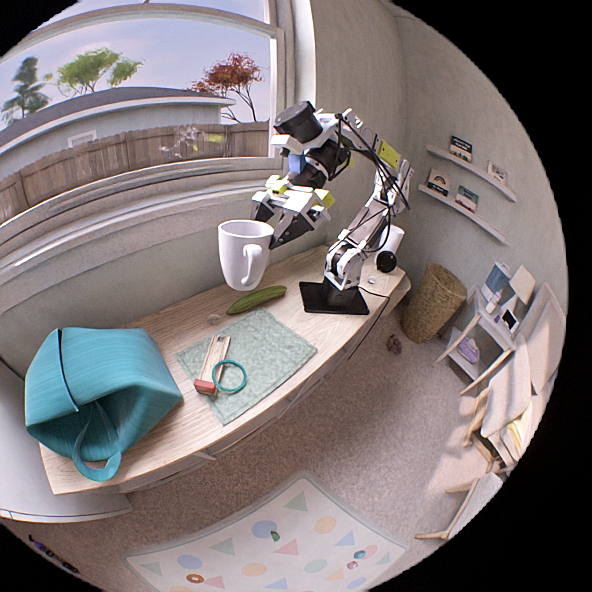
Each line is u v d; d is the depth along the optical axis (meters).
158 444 0.281
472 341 0.705
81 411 0.274
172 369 0.408
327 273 0.532
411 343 1.098
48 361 0.234
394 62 0.345
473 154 0.418
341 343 0.454
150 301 0.530
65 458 0.208
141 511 0.432
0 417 0.172
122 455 0.251
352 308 0.531
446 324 1.062
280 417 0.787
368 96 0.476
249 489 0.571
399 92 0.532
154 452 0.268
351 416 0.799
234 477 0.618
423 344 1.073
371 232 0.401
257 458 0.688
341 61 0.318
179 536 0.357
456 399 0.668
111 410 0.296
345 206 0.826
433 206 0.912
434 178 0.791
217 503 0.515
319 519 0.404
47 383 0.208
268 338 0.470
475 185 0.527
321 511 0.437
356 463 0.599
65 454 0.179
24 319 0.313
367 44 0.248
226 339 0.458
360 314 0.523
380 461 0.570
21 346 0.328
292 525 0.402
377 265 0.691
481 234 0.623
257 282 0.335
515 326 0.326
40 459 0.216
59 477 0.168
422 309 0.986
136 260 0.441
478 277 0.728
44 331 0.365
